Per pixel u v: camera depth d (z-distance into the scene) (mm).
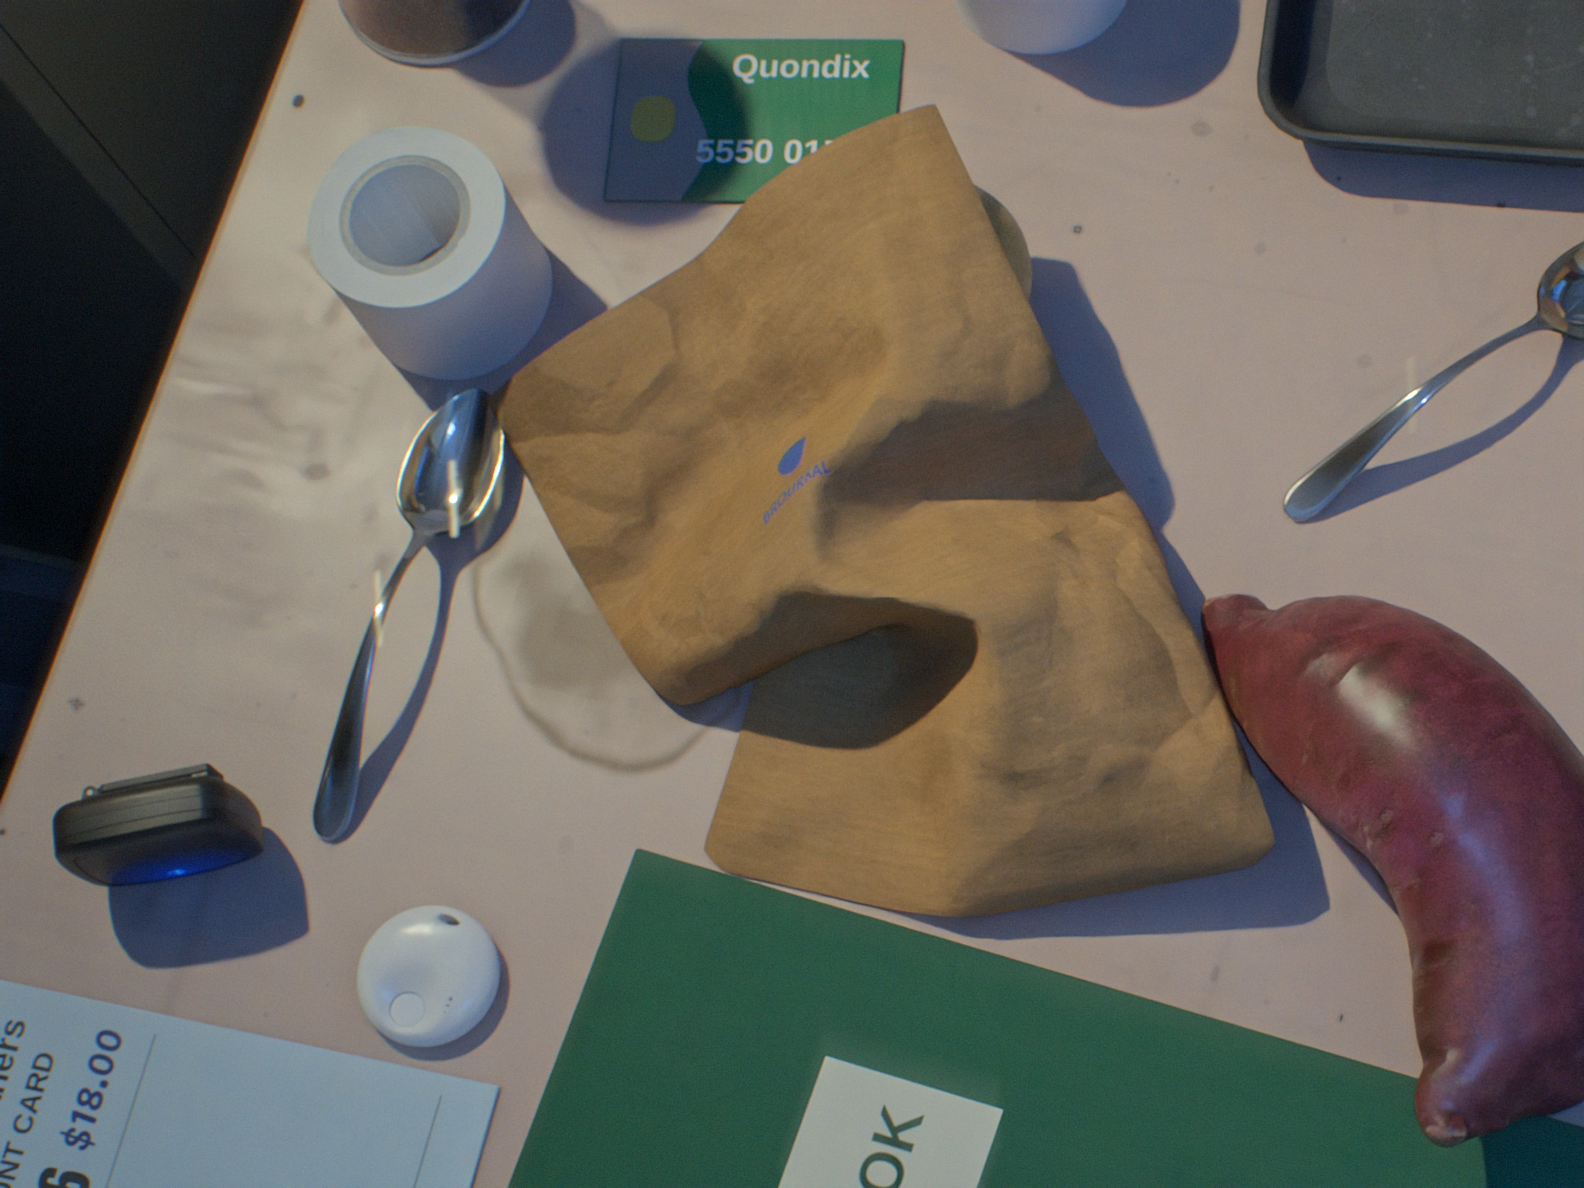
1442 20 992
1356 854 925
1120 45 1001
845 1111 892
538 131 1006
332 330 992
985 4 980
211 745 957
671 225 994
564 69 1012
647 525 953
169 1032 932
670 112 1003
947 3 1009
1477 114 982
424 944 925
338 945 937
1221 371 969
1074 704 893
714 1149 891
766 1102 894
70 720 962
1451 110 983
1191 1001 916
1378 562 949
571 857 940
